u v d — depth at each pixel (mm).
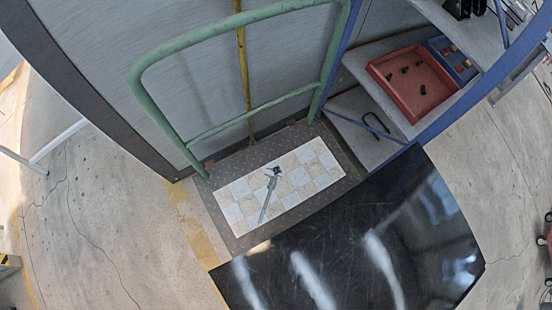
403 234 450
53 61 323
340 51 808
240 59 628
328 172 940
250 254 436
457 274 404
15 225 976
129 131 662
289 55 783
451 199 479
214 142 1046
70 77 385
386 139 1165
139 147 759
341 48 793
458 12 427
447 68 878
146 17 400
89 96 463
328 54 621
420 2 456
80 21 307
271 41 677
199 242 1063
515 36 500
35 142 1244
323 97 1095
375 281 412
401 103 766
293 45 745
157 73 551
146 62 337
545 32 155
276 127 1258
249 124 989
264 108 697
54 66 334
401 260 428
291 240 448
